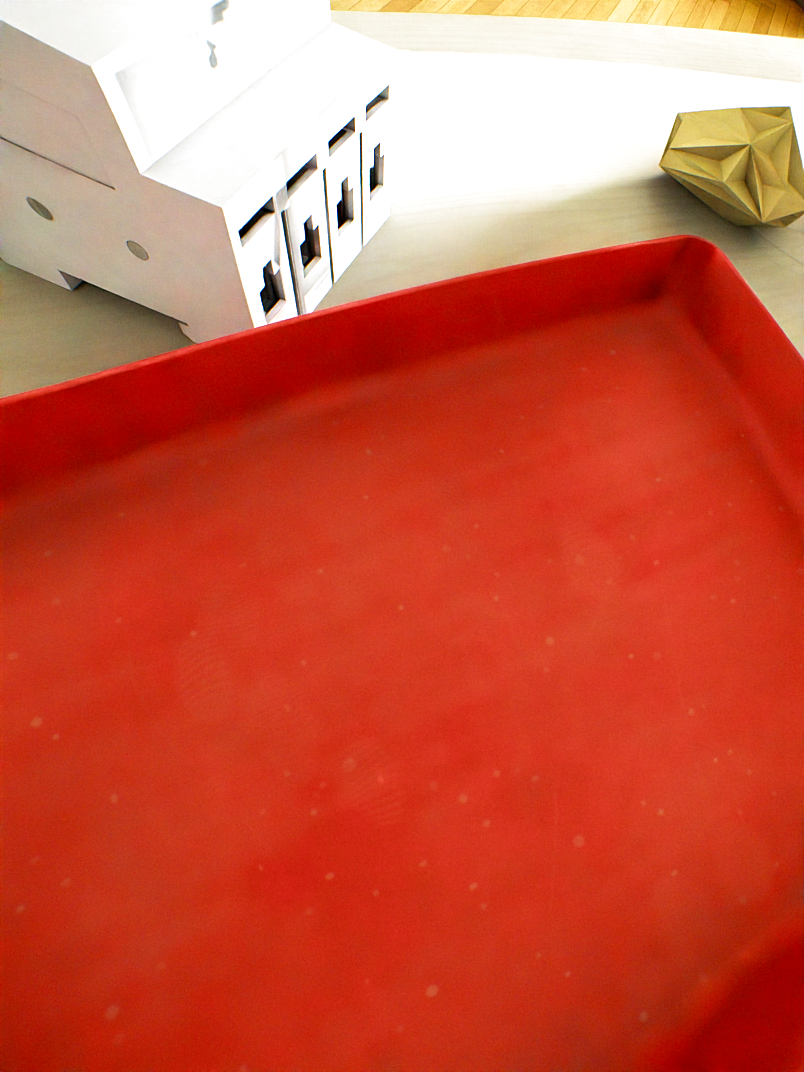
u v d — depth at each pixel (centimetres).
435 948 10.9
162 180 9.9
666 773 13.4
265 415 13.8
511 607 14.0
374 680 12.5
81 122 9.2
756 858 13.2
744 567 16.1
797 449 17.0
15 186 11.2
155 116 9.6
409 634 13.1
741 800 13.6
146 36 8.8
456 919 11.2
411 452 14.8
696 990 11.7
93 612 11.4
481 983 10.8
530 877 11.8
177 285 12.5
